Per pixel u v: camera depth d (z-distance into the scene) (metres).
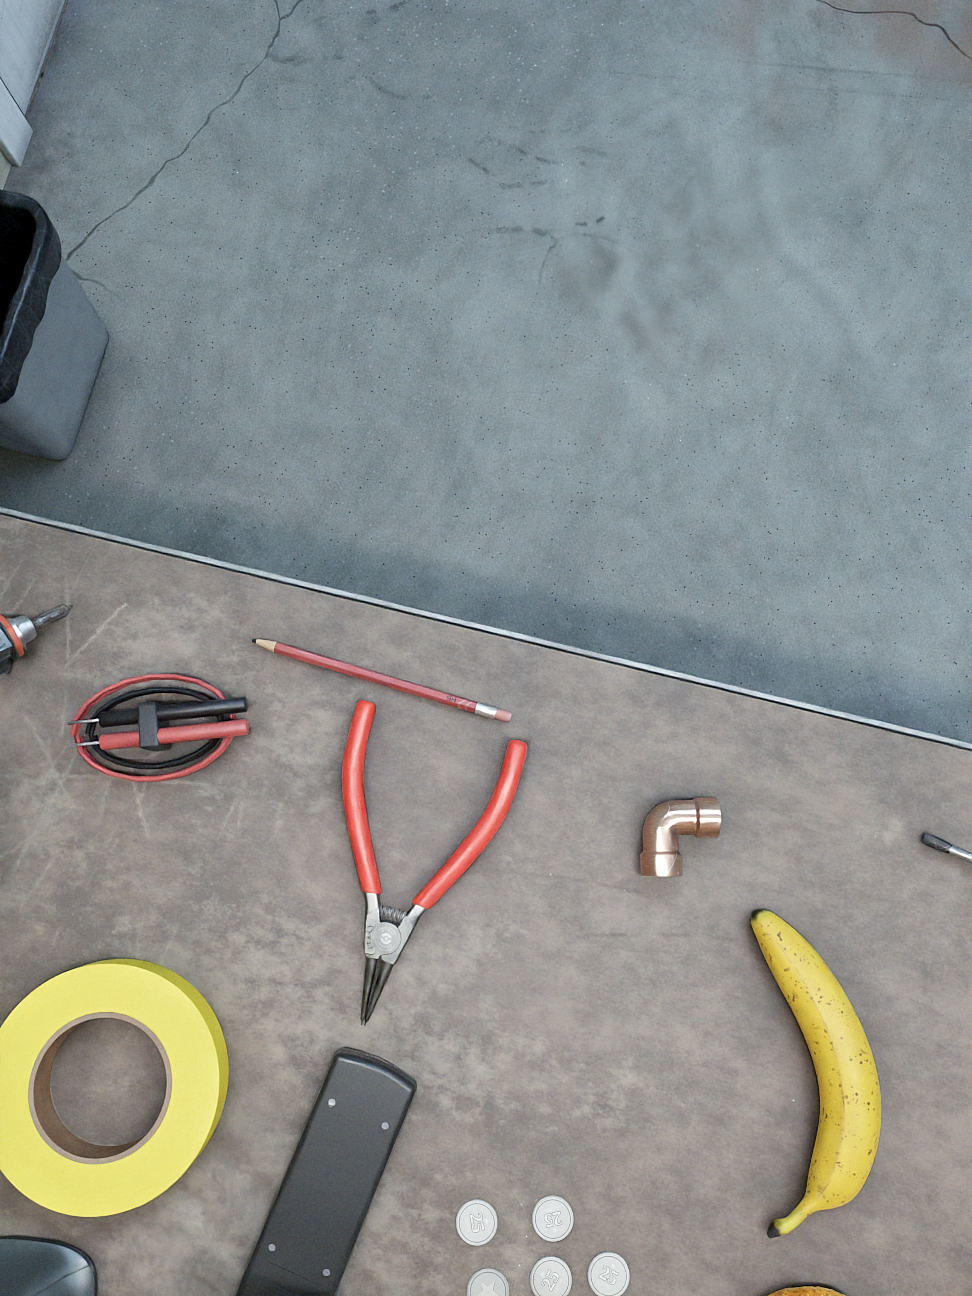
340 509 1.615
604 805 0.666
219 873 0.656
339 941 0.650
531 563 1.602
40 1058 0.612
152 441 1.632
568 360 1.663
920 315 1.682
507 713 0.669
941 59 1.766
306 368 1.657
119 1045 0.638
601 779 0.669
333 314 1.674
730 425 1.646
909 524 1.619
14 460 1.624
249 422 1.639
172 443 1.632
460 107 1.743
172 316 1.671
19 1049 0.613
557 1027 0.642
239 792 0.666
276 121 1.735
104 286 1.679
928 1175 0.629
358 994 0.644
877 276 1.694
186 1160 0.603
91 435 1.633
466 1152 0.628
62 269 1.439
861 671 1.576
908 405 1.654
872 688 1.572
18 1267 0.599
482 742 0.673
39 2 1.689
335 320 1.672
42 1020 0.616
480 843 0.643
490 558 1.603
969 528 1.618
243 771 0.668
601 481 1.627
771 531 1.615
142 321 1.668
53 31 1.746
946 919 0.655
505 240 1.700
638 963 0.649
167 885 0.655
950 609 1.595
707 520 1.617
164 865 0.657
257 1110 0.632
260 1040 0.639
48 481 1.619
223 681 0.679
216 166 1.719
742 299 1.685
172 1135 0.605
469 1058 0.638
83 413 1.628
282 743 0.672
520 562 1.602
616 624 1.586
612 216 1.709
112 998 0.619
